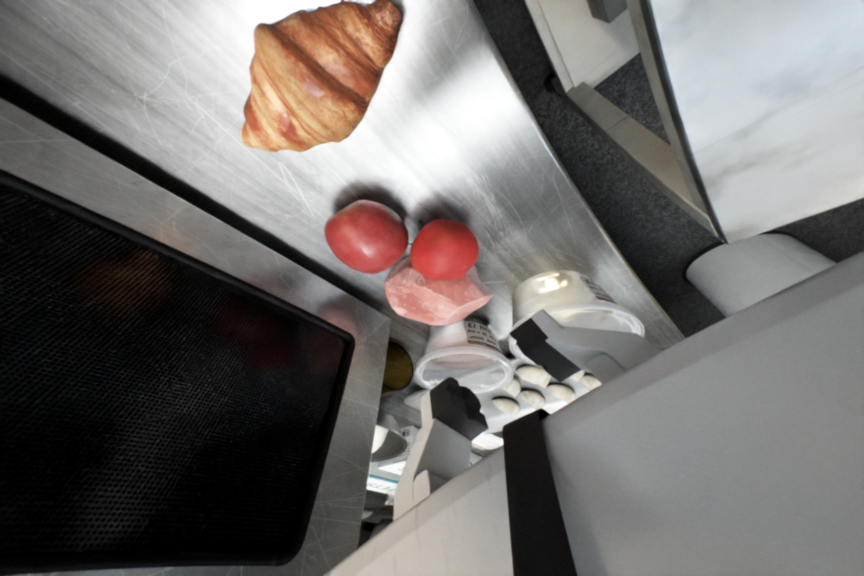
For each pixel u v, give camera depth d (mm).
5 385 177
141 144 273
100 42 230
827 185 354
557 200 298
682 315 1776
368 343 351
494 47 222
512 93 238
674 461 51
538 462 61
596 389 67
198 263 262
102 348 204
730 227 388
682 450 51
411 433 728
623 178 1198
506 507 63
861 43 276
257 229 329
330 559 231
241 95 244
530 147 264
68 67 241
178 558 183
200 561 188
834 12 263
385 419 572
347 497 256
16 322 189
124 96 250
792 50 276
